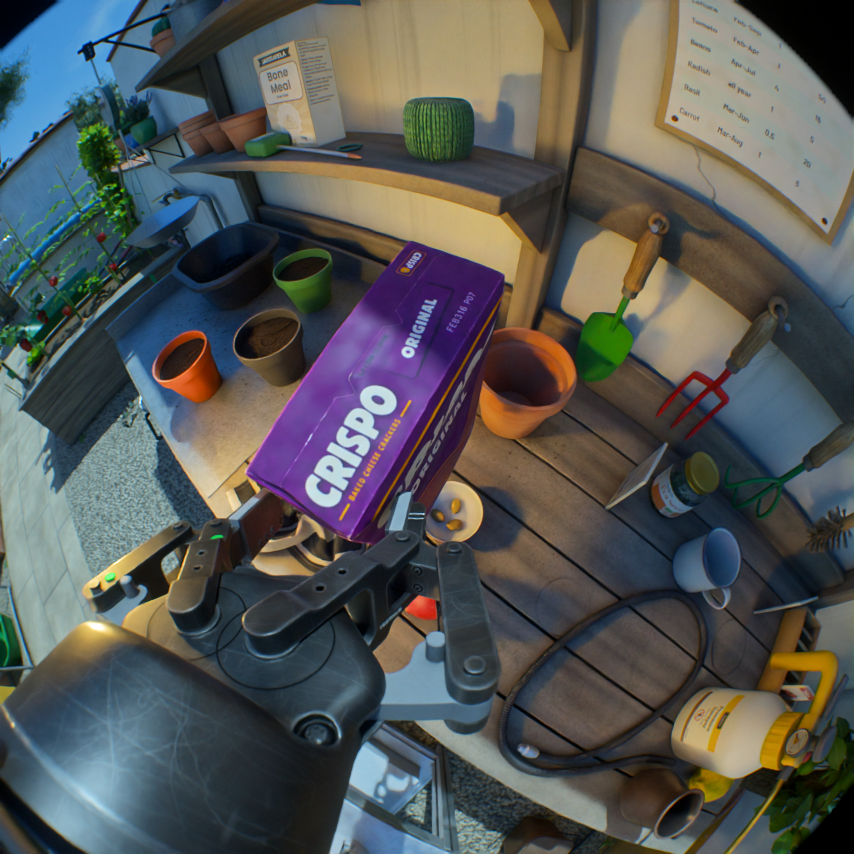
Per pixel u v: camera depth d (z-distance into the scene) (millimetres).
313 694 60
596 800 244
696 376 327
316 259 627
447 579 96
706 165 167
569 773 269
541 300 472
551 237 358
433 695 65
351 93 366
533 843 549
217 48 271
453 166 266
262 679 63
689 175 193
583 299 444
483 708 63
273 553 455
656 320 371
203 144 487
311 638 76
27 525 1461
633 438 483
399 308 164
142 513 1438
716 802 160
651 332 390
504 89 250
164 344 690
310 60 232
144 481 1520
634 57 115
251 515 145
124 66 415
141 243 713
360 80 334
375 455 145
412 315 162
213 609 82
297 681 63
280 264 611
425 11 177
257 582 97
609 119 207
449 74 266
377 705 63
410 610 366
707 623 334
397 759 783
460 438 291
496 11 144
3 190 1512
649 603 369
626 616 368
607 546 415
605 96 184
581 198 295
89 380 1621
